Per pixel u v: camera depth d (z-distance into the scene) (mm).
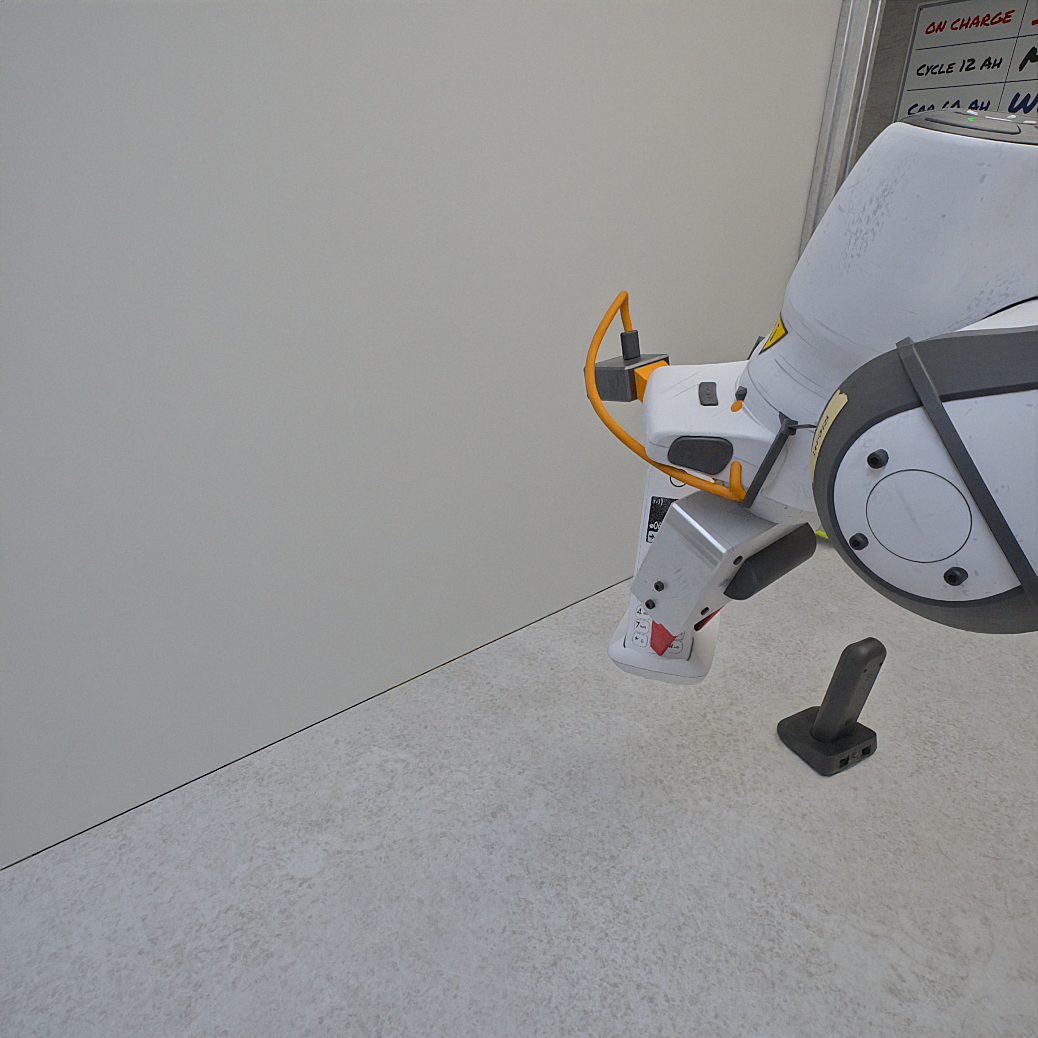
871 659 673
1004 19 1353
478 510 831
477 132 657
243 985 536
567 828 666
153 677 650
